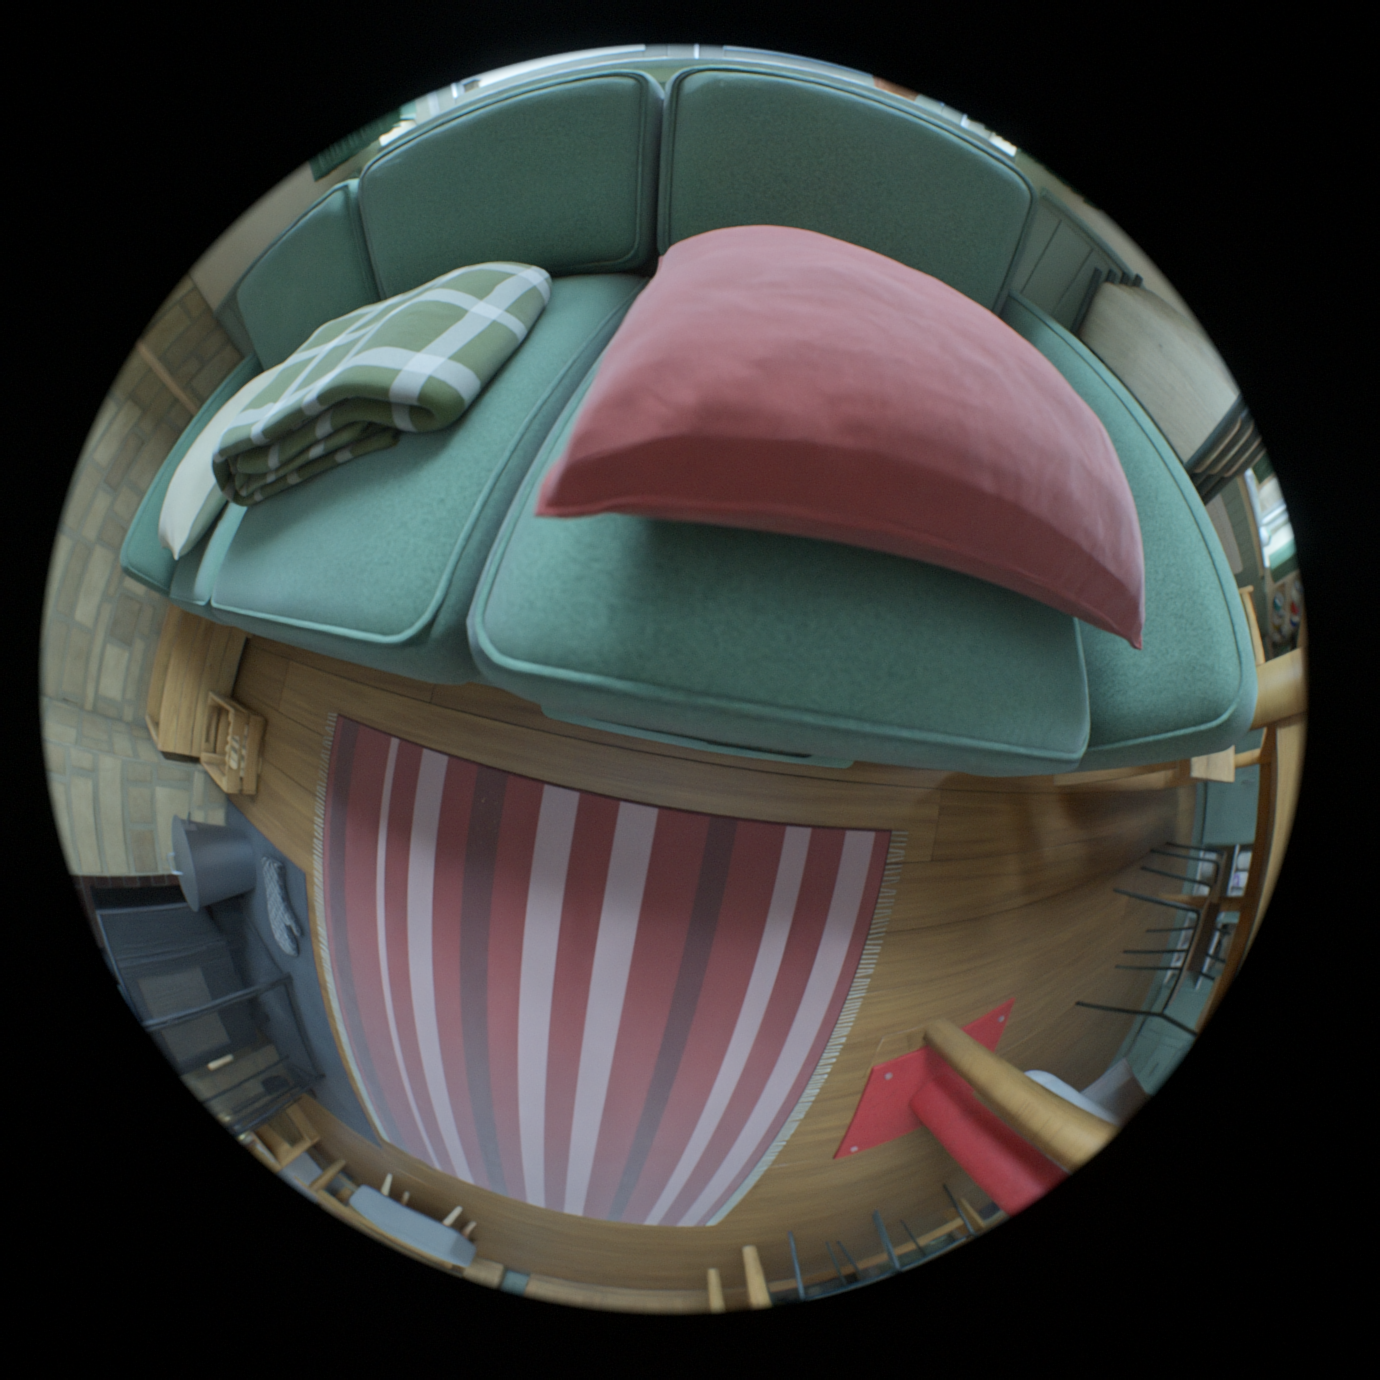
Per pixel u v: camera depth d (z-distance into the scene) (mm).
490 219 158
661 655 171
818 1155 305
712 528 173
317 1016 351
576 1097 388
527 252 227
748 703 175
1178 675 81
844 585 173
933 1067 371
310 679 588
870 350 76
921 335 72
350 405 144
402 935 468
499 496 208
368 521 176
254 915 406
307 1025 326
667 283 94
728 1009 462
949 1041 339
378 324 135
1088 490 75
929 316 71
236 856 389
